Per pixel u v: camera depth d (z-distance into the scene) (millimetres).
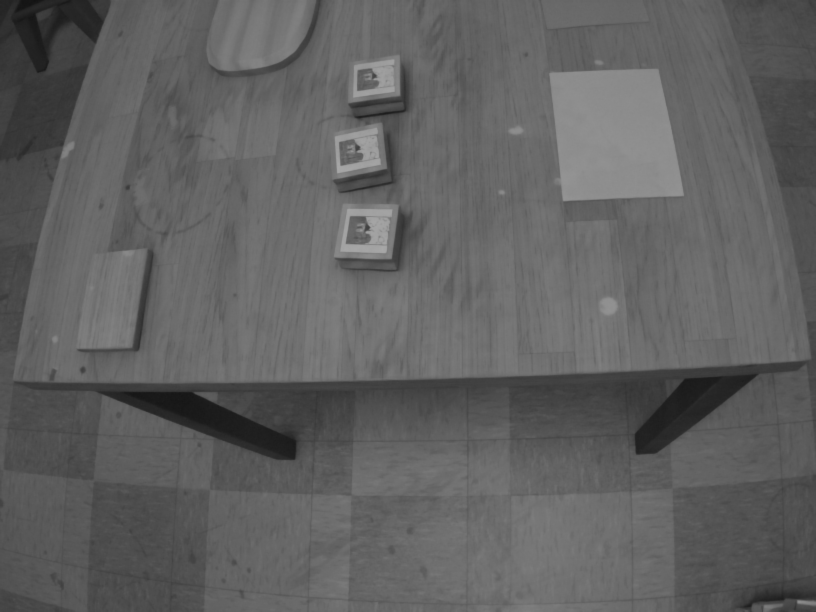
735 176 535
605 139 570
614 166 559
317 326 565
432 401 1280
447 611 1141
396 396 1297
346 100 640
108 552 1300
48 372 606
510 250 554
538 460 1203
